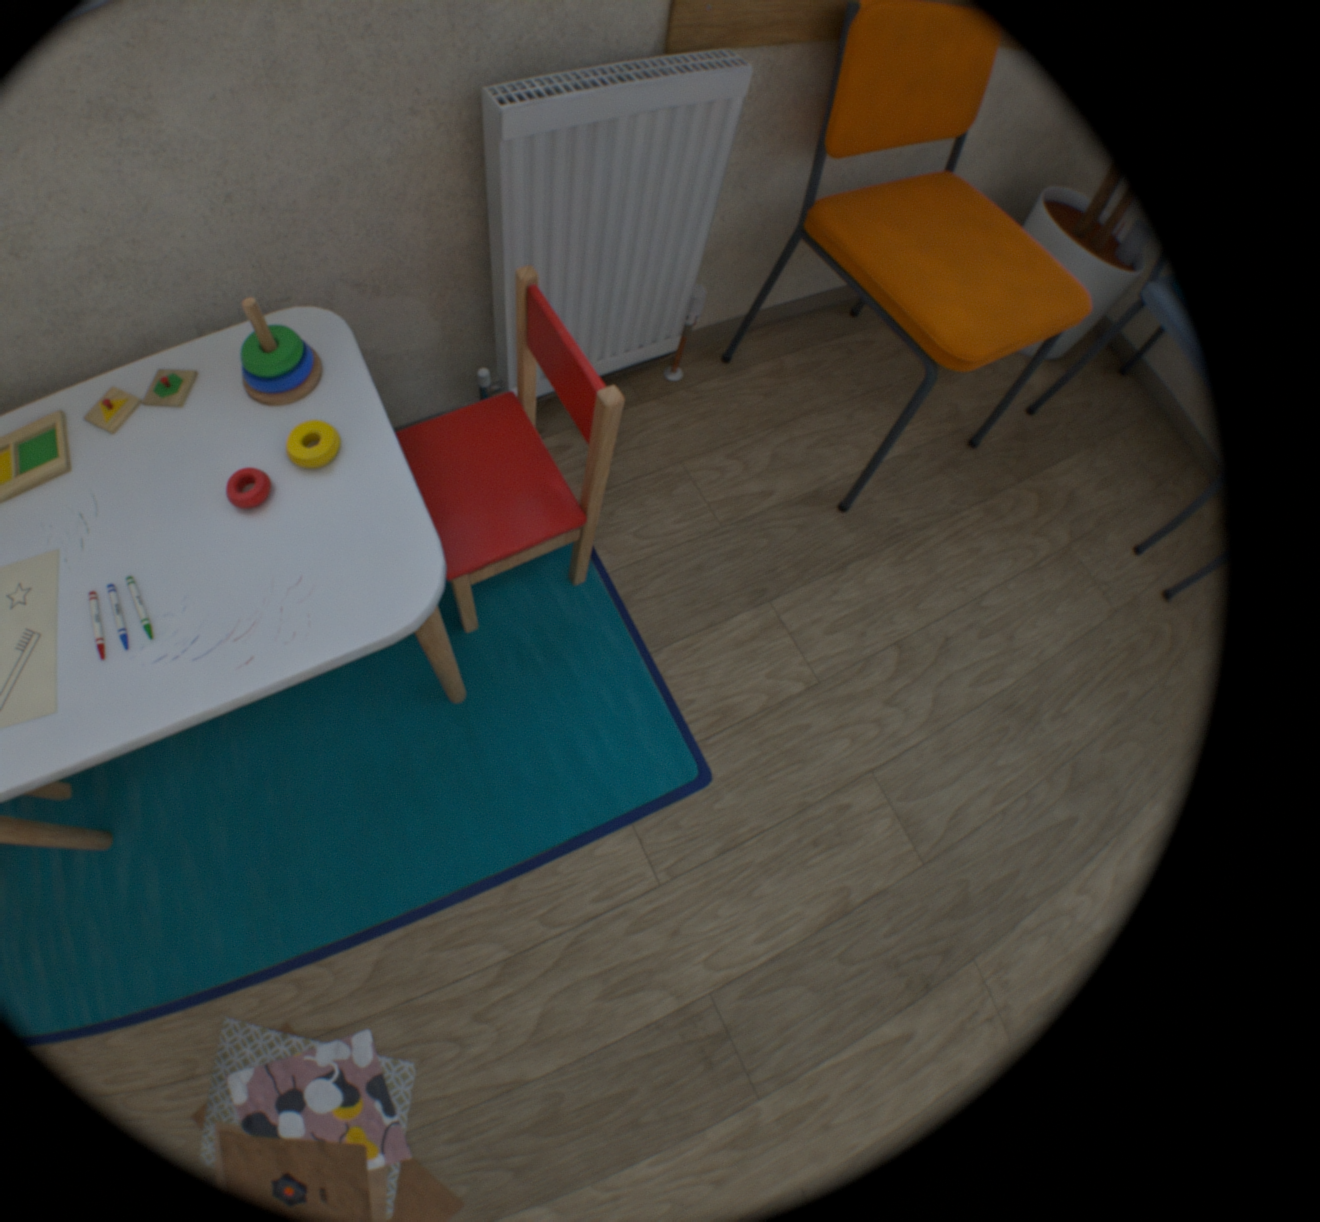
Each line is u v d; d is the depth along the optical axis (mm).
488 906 989
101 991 903
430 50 745
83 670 635
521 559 1033
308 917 973
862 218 1057
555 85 790
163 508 727
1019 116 1229
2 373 853
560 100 779
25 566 691
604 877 1009
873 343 1562
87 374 928
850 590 1244
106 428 775
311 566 693
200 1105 834
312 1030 898
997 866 997
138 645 649
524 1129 838
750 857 1020
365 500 732
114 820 1034
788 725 1122
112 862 1001
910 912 971
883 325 1595
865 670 1168
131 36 583
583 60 832
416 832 1037
